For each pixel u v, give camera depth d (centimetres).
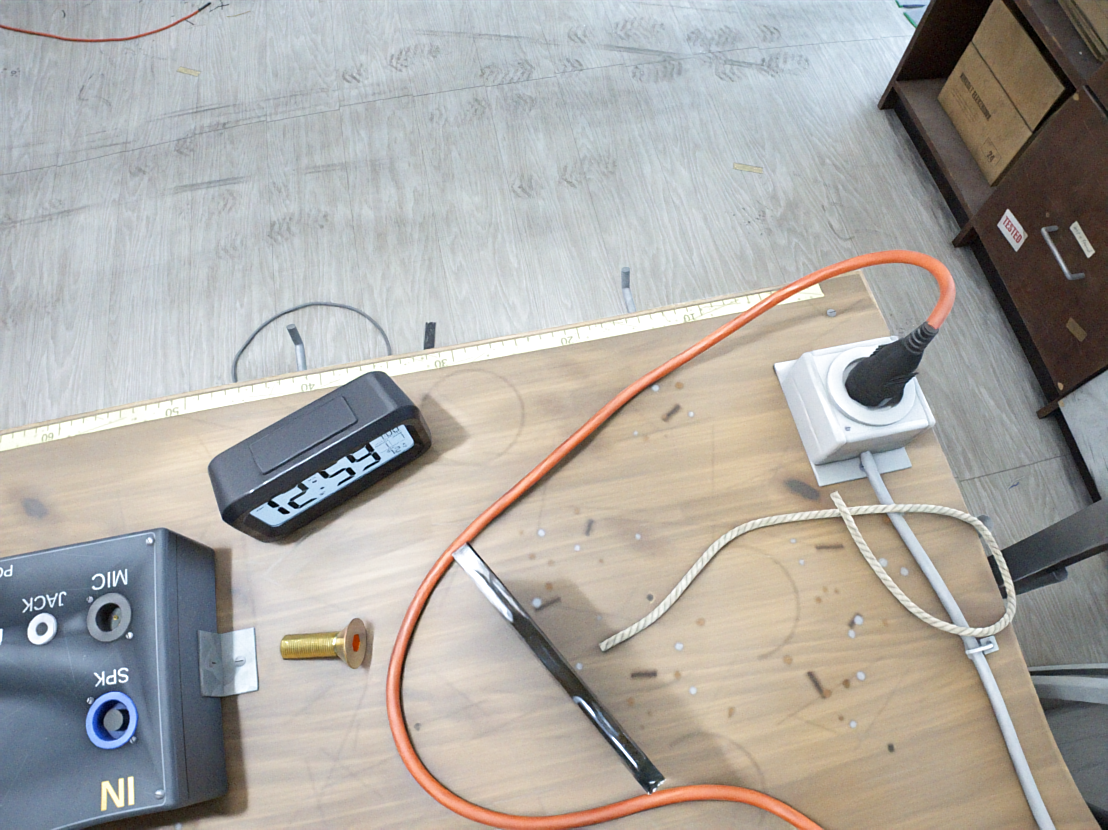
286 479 39.7
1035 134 136.3
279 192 163.1
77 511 46.4
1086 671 67.1
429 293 152.5
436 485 47.2
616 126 171.6
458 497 46.9
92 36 186.2
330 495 45.6
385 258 156.0
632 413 49.4
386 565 45.1
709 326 52.2
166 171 166.0
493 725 41.5
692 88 176.7
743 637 43.5
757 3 190.5
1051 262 126.9
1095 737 94.3
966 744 40.9
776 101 175.3
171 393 142.8
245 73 179.0
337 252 156.6
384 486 47.2
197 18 188.7
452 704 41.9
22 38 185.1
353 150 168.2
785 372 50.4
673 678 42.5
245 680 42.2
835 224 160.3
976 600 44.4
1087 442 126.5
